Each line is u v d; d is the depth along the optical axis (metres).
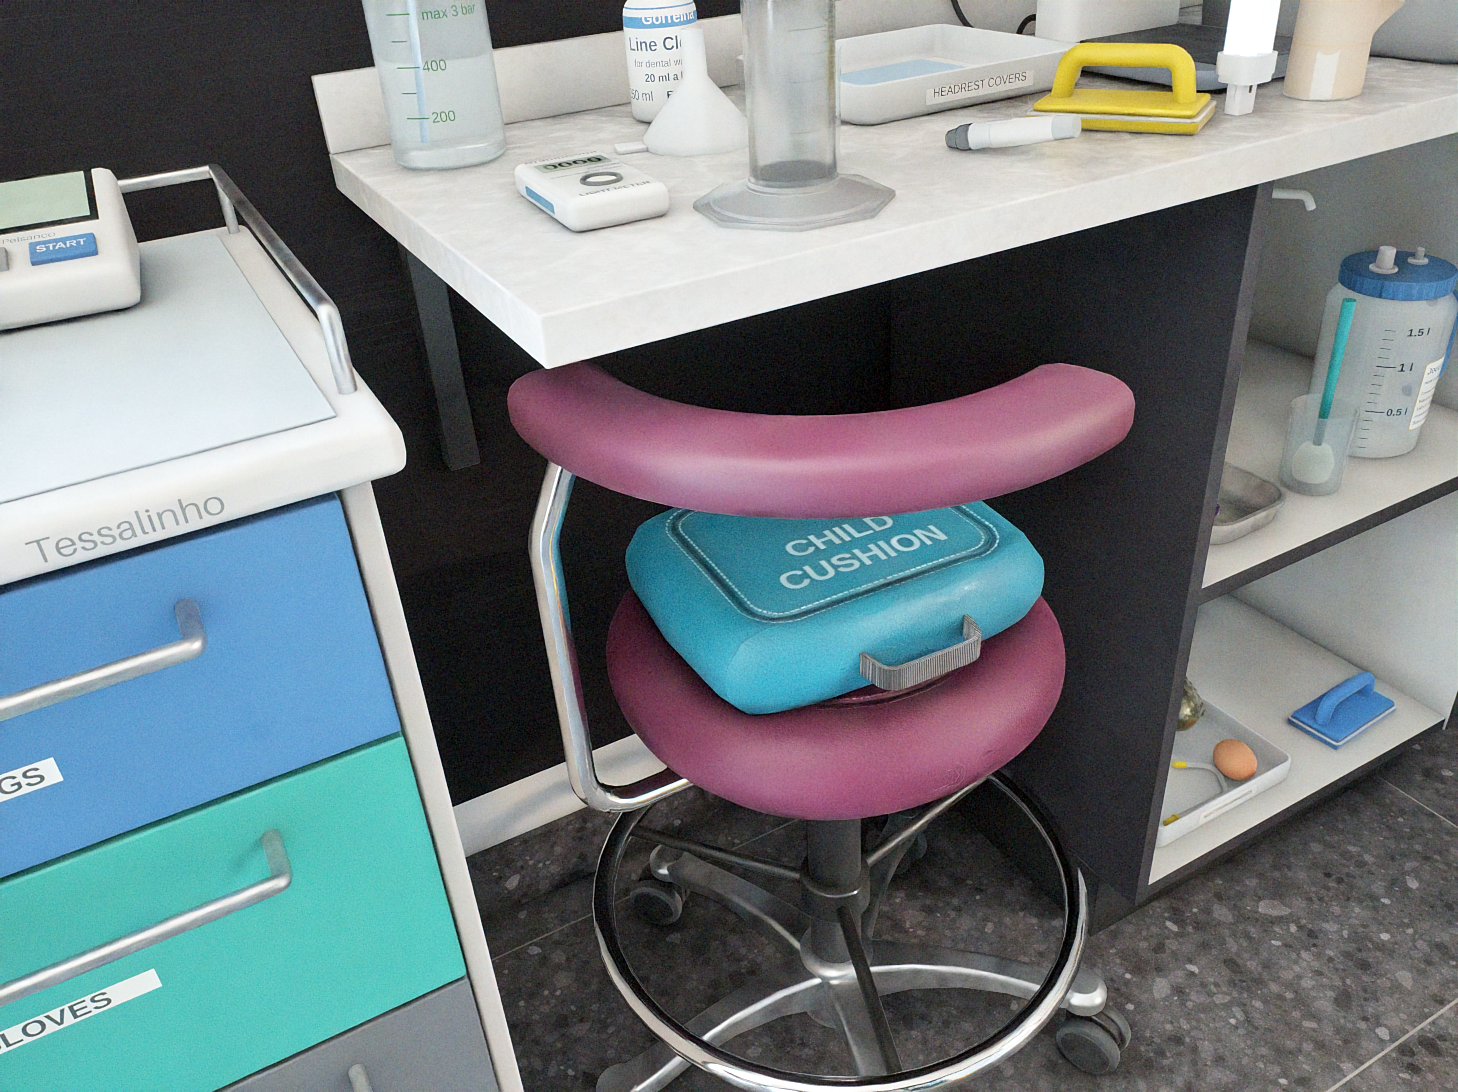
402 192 0.833
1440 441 1.247
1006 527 0.908
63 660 0.525
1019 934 1.344
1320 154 0.836
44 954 0.584
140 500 0.508
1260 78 0.852
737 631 0.818
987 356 1.181
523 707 1.312
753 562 0.886
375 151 0.955
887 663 0.842
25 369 0.635
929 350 1.265
